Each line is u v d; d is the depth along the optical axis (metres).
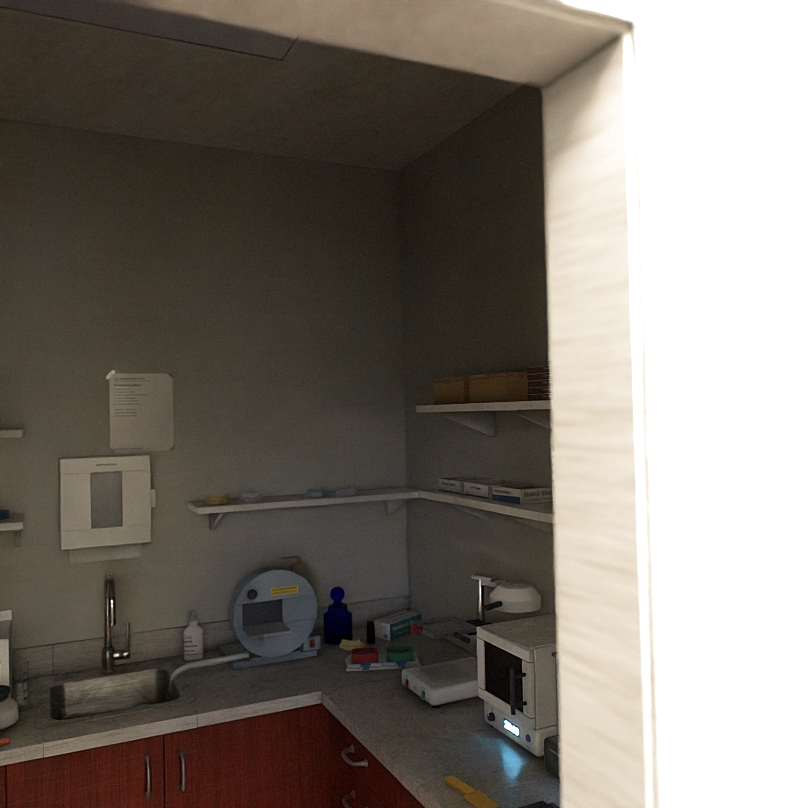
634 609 0.665
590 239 0.713
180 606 2.738
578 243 0.729
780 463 0.739
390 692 2.305
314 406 2.981
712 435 0.700
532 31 0.662
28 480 2.536
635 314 0.663
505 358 2.464
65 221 2.609
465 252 2.688
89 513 2.516
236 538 2.833
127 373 2.682
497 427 2.511
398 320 3.151
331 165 3.041
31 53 2.091
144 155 2.729
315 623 2.938
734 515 0.709
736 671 0.705
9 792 1.978
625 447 0.673
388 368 3.125
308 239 2.990
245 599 2.550
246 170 2.890
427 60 0.712
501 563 2.498
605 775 0.702
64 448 2.587
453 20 0.640
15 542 2.448
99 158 2.662
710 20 0.715
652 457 0.654
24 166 2.558
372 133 2.741
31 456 2.542
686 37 0.685
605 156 0.693
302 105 2.481
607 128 0.690
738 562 0.710
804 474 0.753
